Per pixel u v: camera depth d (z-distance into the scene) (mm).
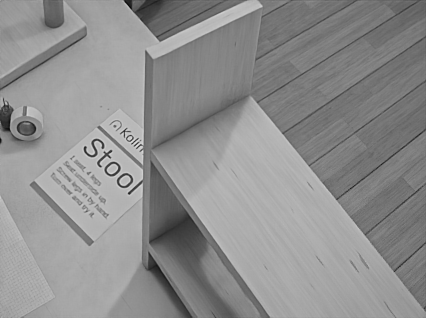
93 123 1338
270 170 980
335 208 955
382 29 2648
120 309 1144
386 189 2257
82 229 1215
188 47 900
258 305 880
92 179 1271
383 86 2492
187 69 926
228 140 1002
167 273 1110
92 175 1275
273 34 2582
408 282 2082
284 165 987
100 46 1443
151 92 913
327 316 870
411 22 2684
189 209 948
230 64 975
